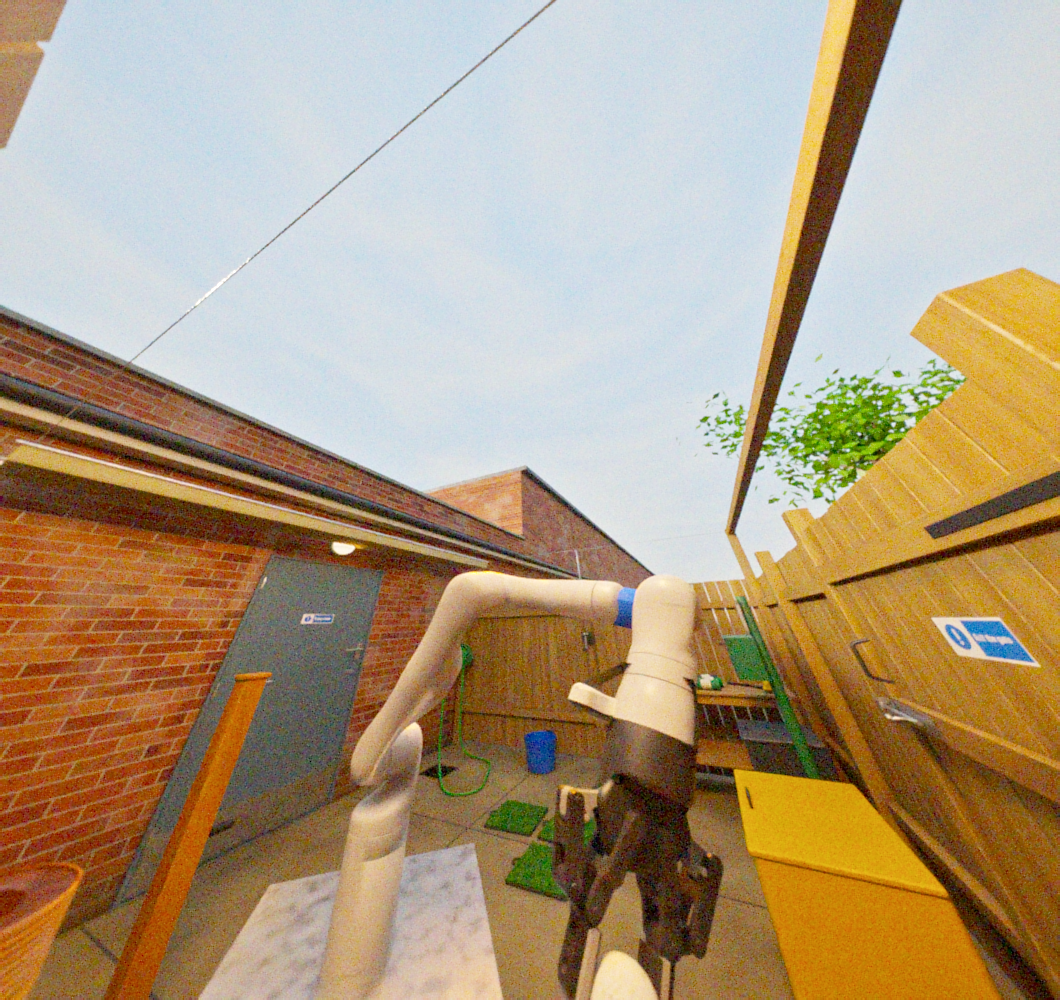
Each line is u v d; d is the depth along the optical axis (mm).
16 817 1264
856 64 467
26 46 181
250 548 2216
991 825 726
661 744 259
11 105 201
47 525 1528
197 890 1468
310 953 458
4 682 1324
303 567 2475
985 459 465
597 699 303
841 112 511
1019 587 479
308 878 597
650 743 260
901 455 619
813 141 558
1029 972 876
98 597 1595
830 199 617
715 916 1260
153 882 1030
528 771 2552
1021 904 706
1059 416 348
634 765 251
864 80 481
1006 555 482
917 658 788
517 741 2996
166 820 1568
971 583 560
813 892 873
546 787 2293
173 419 2060
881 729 1295
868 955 795
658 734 265
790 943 849
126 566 1704
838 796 1213
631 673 323
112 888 1396
